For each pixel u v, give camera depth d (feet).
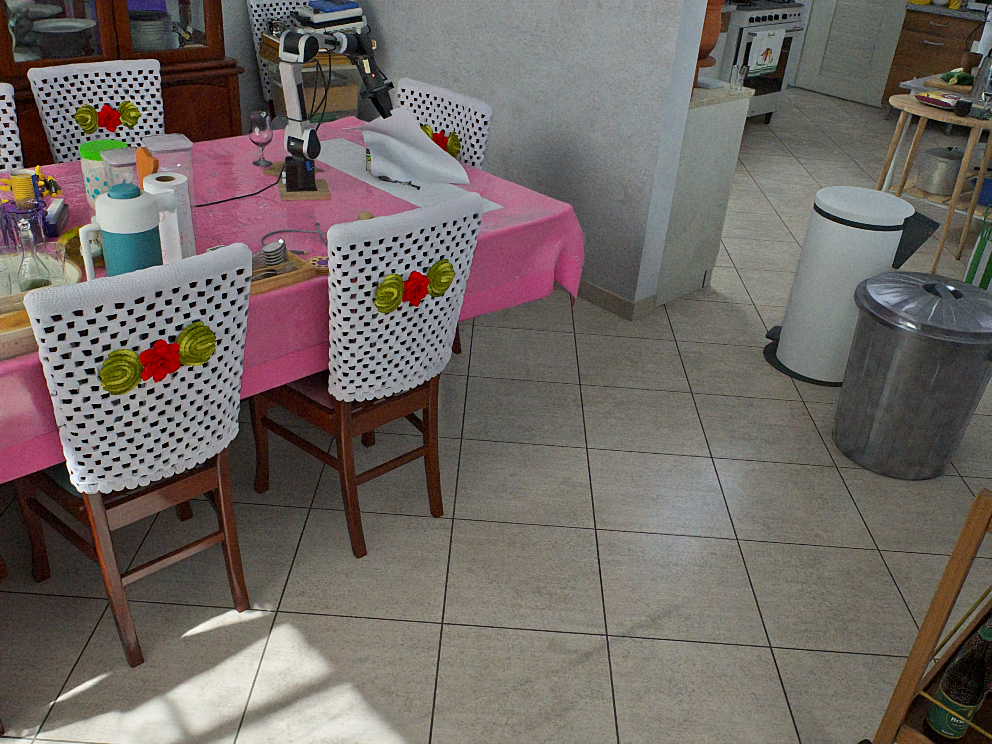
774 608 8.063
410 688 7.019
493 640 7.504
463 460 9.663
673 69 11.173
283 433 8.357
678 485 9.550
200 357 6.094
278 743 6.513
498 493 9.213
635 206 12.203
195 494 7.000
